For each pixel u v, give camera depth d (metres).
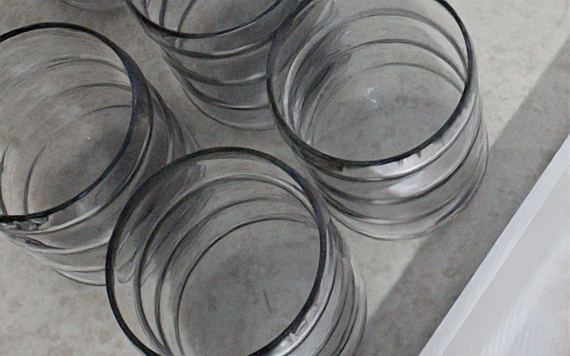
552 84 0.512
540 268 0.468
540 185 0.464
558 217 0.471
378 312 0.469
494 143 0.500
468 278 0.474
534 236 0.462
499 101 0.509
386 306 0.470
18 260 0.488
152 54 0.530
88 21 0.540
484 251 0.478
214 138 0.509
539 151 0.497
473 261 0.477
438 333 0.439
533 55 0.519
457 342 0.441
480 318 0.449
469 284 0.447
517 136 0.501
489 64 0.518
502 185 0.491
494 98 0.510
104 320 0.474
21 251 0.490
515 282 0.460
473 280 0.448
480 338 0.452
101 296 0.479
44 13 0.543
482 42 0.523
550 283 0.469
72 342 0.471
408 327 0.466
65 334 0.472
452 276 0.474
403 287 0.473
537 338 0.459
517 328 0.461
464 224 0.484
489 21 0.528
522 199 0.488
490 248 0.479
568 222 0.476
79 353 0.469
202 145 0.508
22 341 0.472
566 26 0.524
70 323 0.474
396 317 0.468
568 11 0.528
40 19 0.542
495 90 0.512
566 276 0.470
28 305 0.479
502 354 0.457
